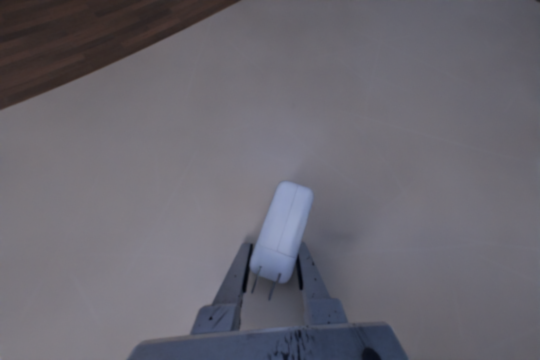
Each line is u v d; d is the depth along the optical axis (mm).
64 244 146
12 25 208
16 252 143
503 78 220
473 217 168
